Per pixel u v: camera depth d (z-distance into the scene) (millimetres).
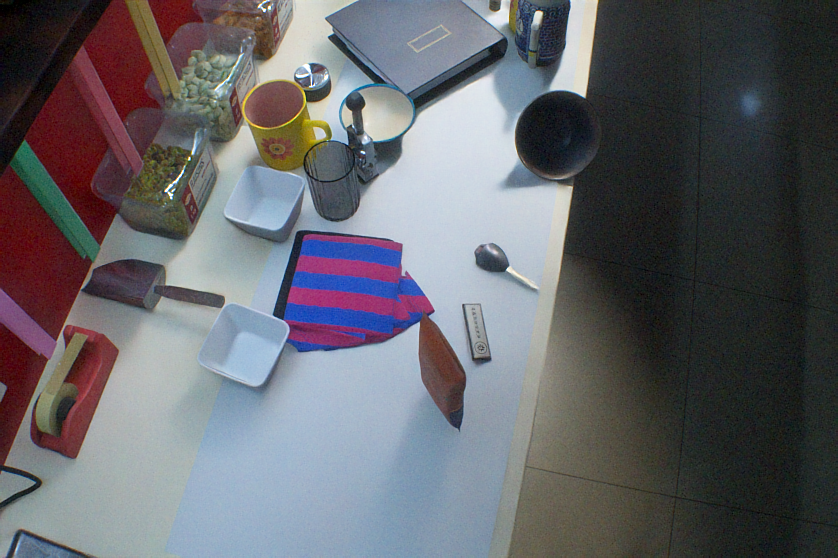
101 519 791
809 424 1702
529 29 1023
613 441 1706
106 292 924
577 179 2064
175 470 818
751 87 2229
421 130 1036
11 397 817
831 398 1731
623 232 1978
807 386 1749
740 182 2051
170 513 794
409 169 1004
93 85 756
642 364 1796
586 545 1593
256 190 973
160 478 814
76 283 920
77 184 876
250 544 775
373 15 1091
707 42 2326
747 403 1736
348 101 863
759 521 1597
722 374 1775
